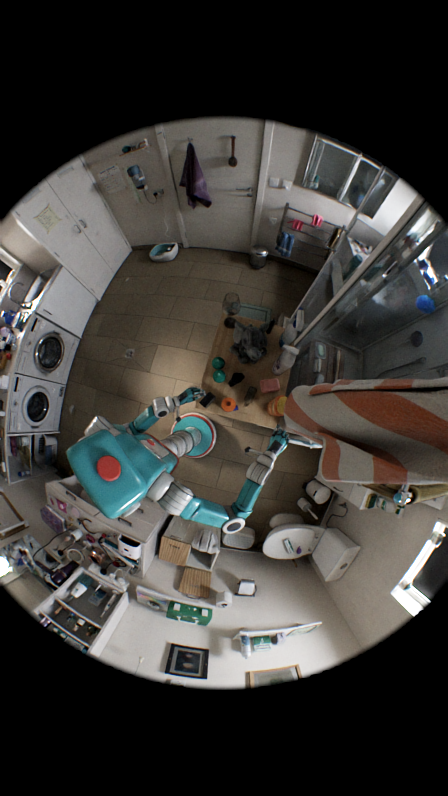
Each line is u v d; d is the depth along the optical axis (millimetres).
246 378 880
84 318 1651
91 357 1736
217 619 553
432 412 97
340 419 263
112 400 1693
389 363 1103
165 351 1720
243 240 1583
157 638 285
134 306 1771
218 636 392
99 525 825
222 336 897
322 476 366
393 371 1046
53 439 1597
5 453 768
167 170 560
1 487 594
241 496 522
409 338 790
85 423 1680
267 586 940
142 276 1808
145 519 1097
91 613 263
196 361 1707
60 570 373
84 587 387
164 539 1066
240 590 849
